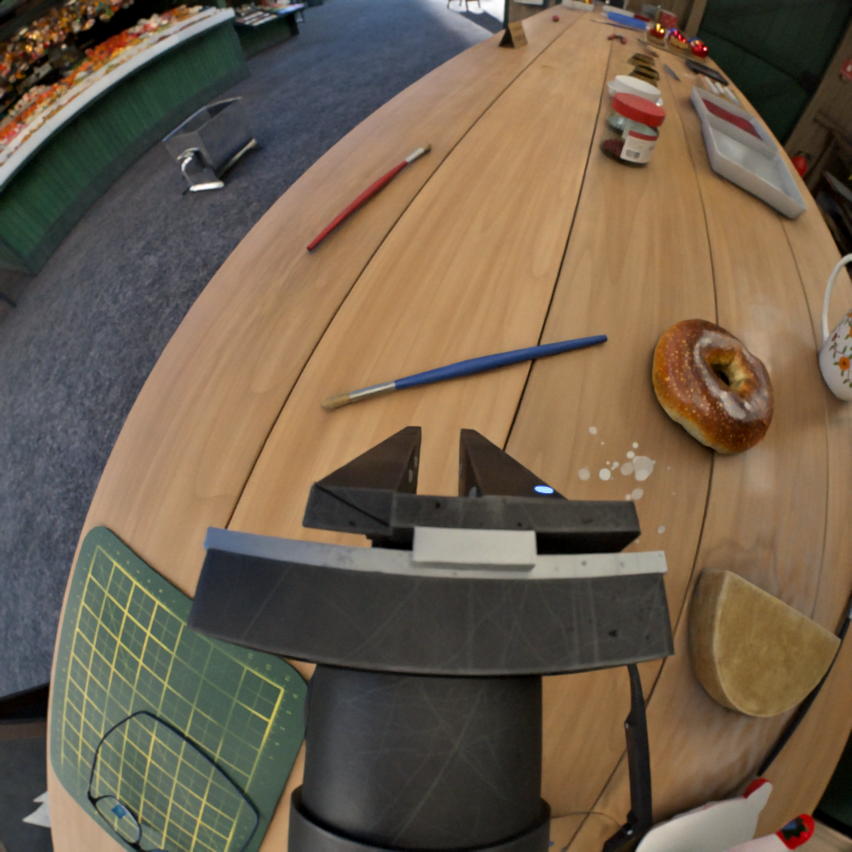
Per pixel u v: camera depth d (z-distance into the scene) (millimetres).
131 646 168
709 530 181
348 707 56
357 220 270
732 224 267
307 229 271
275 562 66
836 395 197
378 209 273
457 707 54
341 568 66
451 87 369
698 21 899
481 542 65
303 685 164
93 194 1983
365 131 327
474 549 64
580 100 356
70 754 130
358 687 58
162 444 215
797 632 127
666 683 155
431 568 66
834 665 133
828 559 162
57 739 133
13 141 936
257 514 198
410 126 326
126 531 196
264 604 60
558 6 800
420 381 212
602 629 59
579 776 140
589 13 772
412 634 59
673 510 187
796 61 716
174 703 157
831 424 195
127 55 1284
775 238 264
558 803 135
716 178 297
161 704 156
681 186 285
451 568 66
